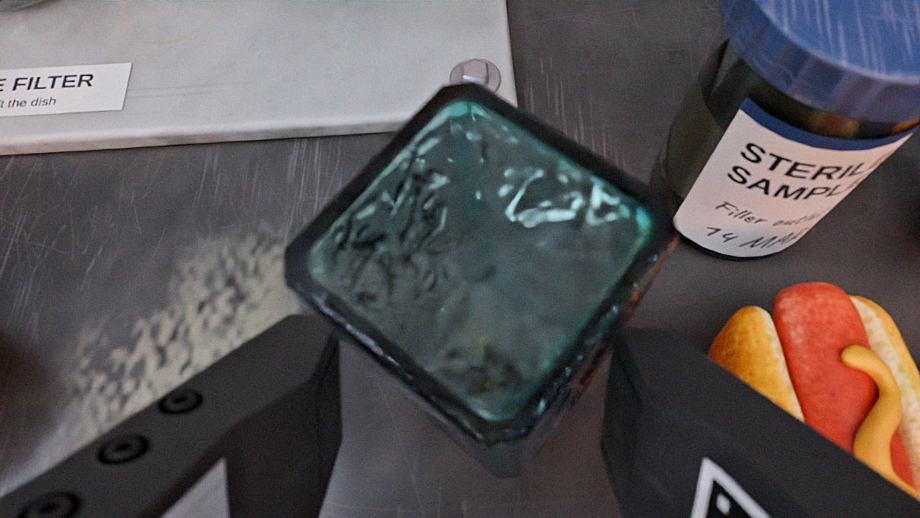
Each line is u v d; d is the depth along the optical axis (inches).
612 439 4.12
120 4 9.73
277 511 3.41
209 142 8.98
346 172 8.80
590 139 8.94
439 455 7.16
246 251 8.32
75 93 8.99
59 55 9.32
